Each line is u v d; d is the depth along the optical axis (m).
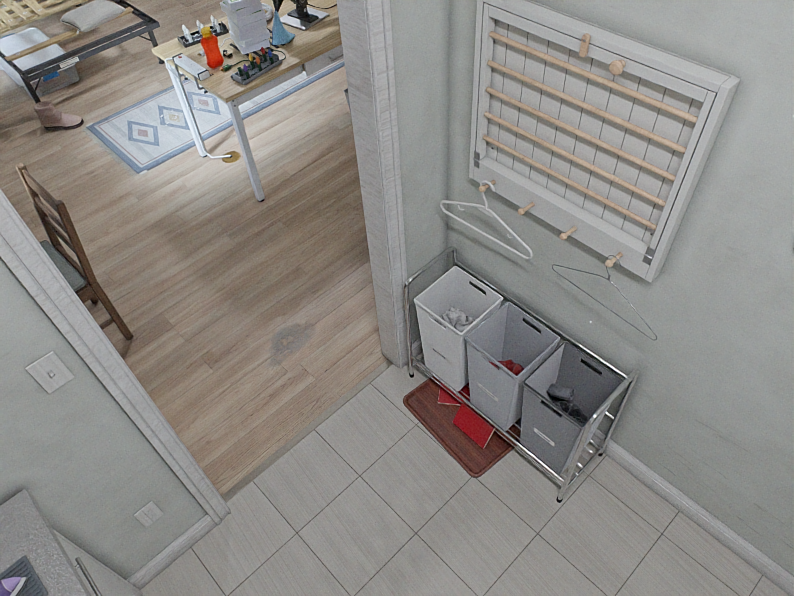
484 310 2.521
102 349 1.561
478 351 2.261
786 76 1.230
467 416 2.611
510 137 1.897
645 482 2.445
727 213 1.504
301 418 2.734
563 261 2.062
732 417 1.896
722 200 1.494
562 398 2.352
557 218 1.888
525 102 1.770
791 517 1.958
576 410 2.294
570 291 2.126
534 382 2.221
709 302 1.704
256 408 2.778
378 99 1.771
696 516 2.319
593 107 1.574
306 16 3.543
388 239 2.213
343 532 2.404
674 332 1.870
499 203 2.136
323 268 3.308
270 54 3.197
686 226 1.615
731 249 1.554
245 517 2.462
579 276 2.045
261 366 2.923
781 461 1.849
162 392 2.859
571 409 2.308
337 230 3.490
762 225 1.454
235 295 3.218
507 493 2.468
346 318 3.081
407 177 2.096
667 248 1.670
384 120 1.842
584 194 1.806
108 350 1.577
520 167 1.941
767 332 1.618
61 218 2.469
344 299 3.161
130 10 4.607
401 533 2.389
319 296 3.183
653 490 2.435
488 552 2.327
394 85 1.777
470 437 2.616
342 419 2.720
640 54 1.380
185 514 2.265
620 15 1.415
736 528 2.203
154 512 2.117
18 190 3.874
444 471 2.541
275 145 4.033
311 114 4.238
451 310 2.520
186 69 3.247
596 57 1.467
